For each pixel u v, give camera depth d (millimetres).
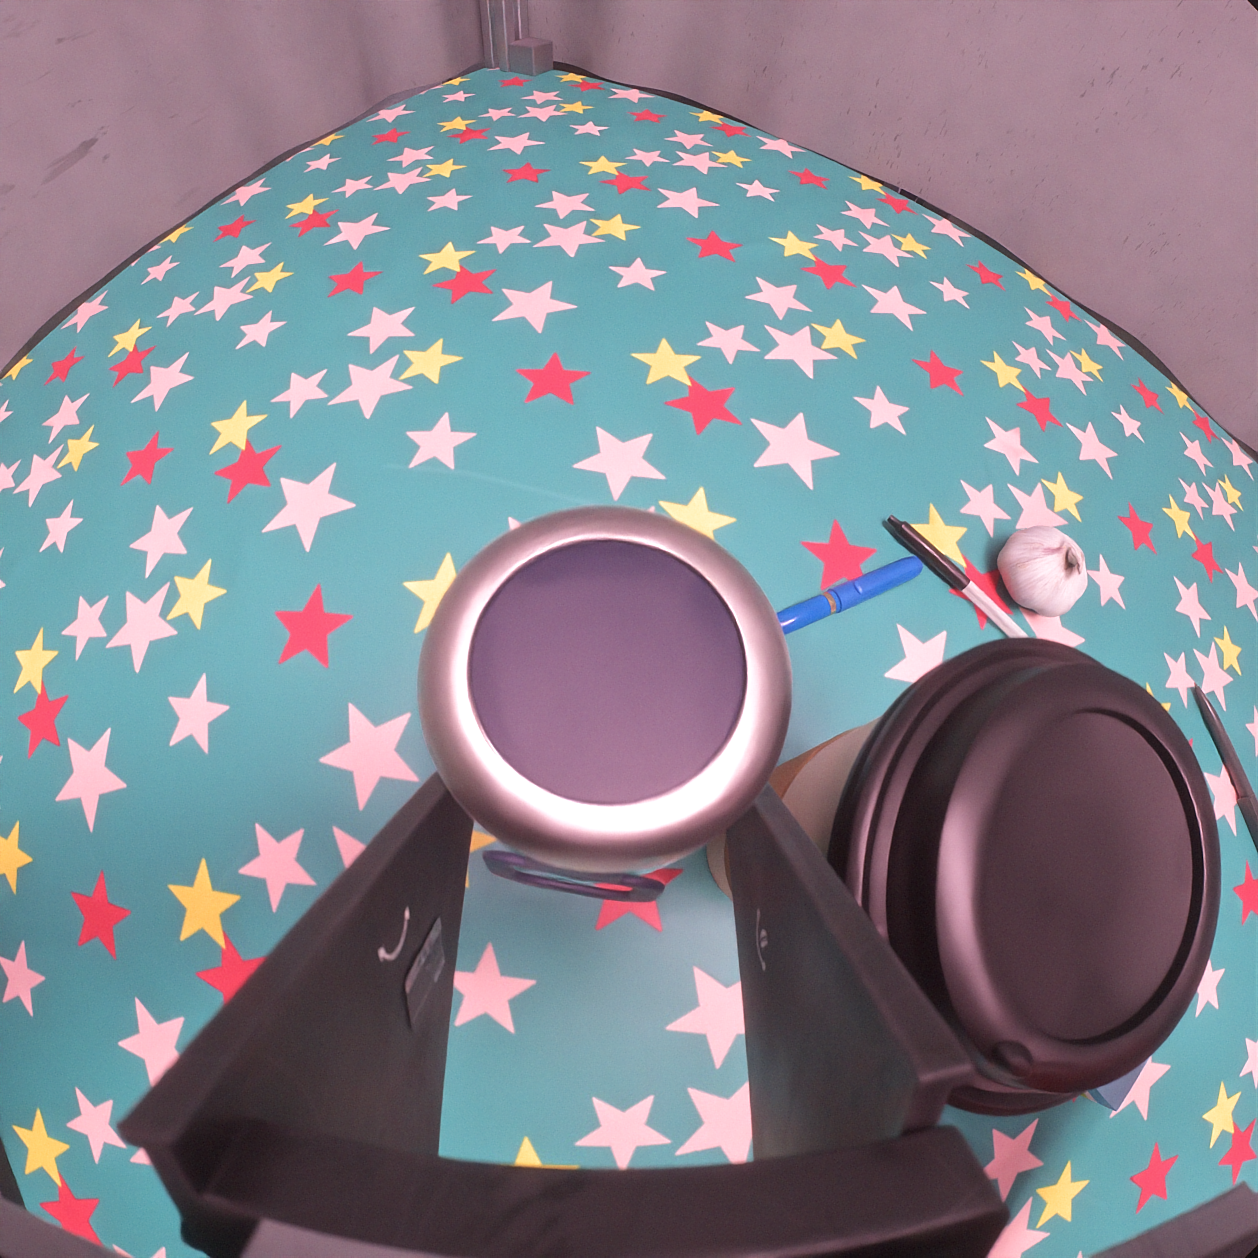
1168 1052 183
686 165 394
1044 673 71
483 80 460
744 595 69
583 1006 193
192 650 230
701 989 198
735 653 66
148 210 323
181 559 245
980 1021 54
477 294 317
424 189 364
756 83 400
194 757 213
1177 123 222
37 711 210
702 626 67
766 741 63
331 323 305
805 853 61
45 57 184
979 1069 55
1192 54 184
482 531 259
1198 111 207
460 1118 173
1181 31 180
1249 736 250
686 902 210
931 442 300
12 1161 130
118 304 315
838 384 308
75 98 217
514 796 59
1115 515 298
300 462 268
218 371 289
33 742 204
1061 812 65
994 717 68
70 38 187
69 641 224
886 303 344
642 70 447
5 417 274
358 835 210
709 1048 190
